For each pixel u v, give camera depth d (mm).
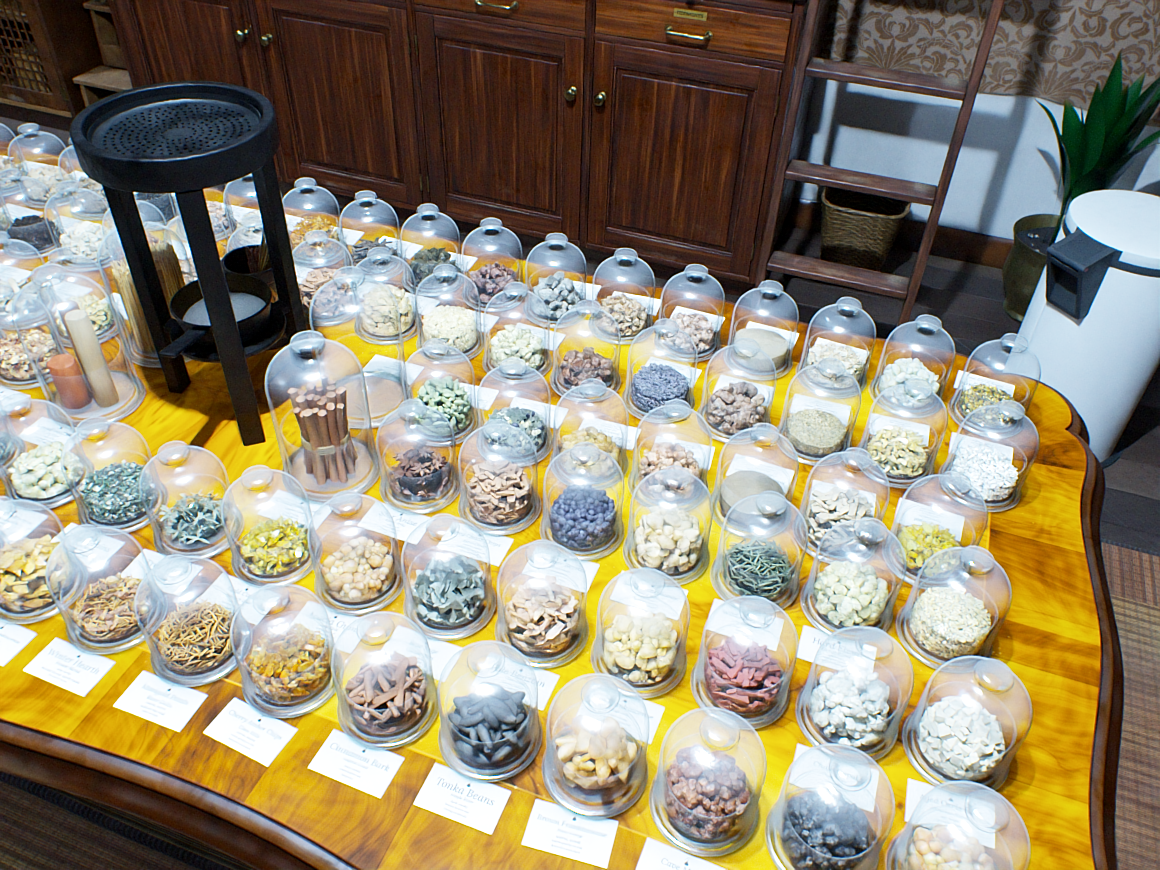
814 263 2499
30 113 3611
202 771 864
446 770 870
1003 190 2907
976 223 2998
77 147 962
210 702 917
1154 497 2280
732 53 2400
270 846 830
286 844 821
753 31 2350
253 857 830
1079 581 1063
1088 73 2634
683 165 2637
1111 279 2015
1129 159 2423
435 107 2796
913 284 2402
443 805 845
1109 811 883
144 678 934
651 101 2556
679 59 2457
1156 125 2654
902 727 918
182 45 2984
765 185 2584
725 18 2354
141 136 1016
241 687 931
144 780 861
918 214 3045
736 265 2765
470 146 2840
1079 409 2216
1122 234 2002
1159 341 2094
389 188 3035
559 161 2772
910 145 2922
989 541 1104
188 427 1212
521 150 2787
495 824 833
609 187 2759
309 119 2986
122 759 873
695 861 814
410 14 2641
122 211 1086
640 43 2467
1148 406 2540
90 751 879
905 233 3086
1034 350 2231
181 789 854
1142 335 2070
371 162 3003
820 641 990
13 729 893
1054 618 1023
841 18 2769
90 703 913
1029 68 2676
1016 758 897
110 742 883
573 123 2672
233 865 1558
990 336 2764
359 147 2984
